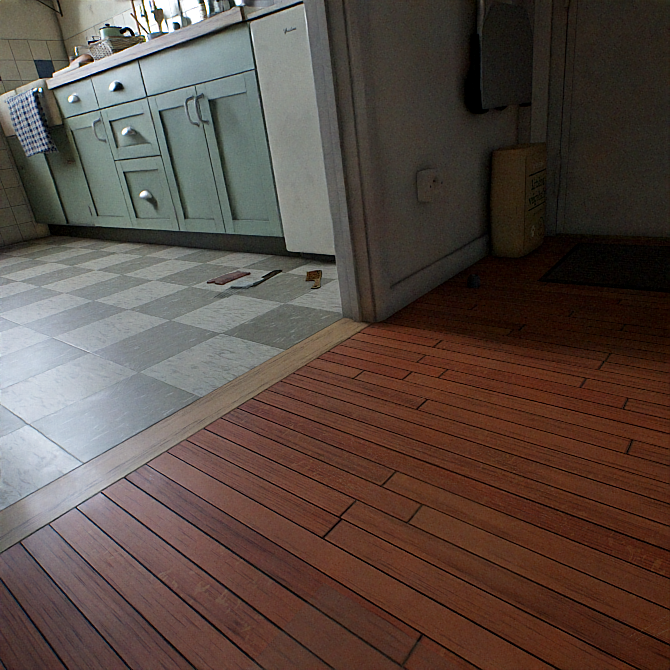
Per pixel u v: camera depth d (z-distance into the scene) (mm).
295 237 1879
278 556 616
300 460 789
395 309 1332
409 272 1382
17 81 3262
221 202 2109
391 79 1175
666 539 570
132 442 898
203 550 640
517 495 664
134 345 1344
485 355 1043
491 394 901
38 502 772
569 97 1656
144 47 2013
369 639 503
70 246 3002
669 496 629
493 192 1620
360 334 1227
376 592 553
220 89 1861
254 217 2025
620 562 550
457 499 669
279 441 845
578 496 647
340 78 1074
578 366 954
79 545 676
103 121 2449
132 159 2415
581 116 1656
